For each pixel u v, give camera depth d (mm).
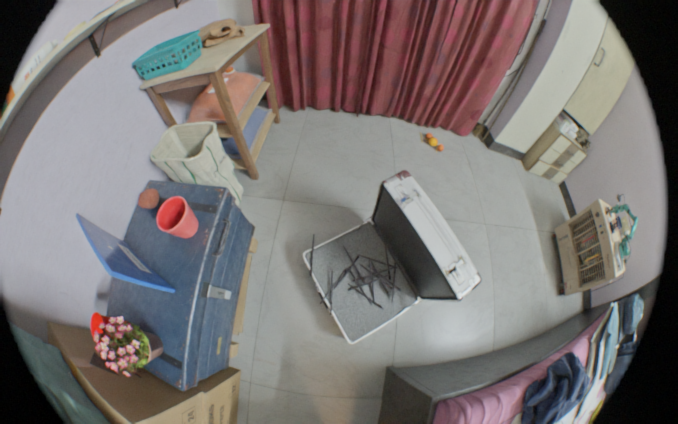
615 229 342
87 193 379
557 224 1024
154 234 520
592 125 610
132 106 517
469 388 340
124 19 261
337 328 772
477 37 679
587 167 810
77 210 335
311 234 965
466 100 1092
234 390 562
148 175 705
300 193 1067
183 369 347
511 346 629
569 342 314
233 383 565
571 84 517
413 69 1026
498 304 790
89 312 331
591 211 562
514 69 817
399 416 426
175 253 499
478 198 1096
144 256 483
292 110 1394
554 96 685
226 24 550
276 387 634
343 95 1285
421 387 422
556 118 843
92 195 404
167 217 485
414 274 668
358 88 1189
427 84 1050
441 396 341
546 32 411
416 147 1261
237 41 605
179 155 762
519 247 941
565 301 720
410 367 646
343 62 1066
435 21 688
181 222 446
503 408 214
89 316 325
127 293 418
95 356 200
